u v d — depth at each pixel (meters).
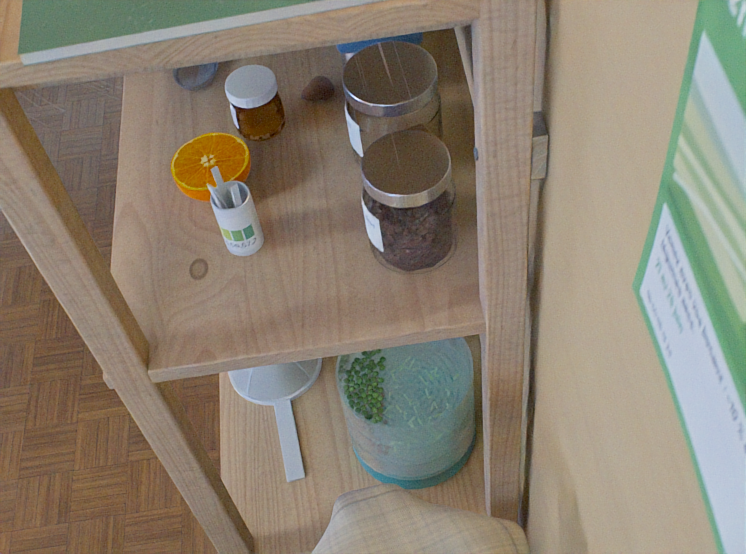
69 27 0.522
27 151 0.579
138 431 2.161
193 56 0.534
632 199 0.444
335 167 0.894
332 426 1.206
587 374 0.618
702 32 0.320
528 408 0.954
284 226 0.856
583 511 0.714
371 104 0.799
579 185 0.555
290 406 1.222
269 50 0.574
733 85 0.300
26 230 0.626
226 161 0.865
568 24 0.522
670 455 0.444
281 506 1.148
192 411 2.180
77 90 2.866
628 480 0.543
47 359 2.298
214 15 0.518
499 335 0.796
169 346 0.790
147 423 0.838
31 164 0.584
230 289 0.819
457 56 0.971
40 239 0.635
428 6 0.527
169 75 0.990
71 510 2.060
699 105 0.333
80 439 2.161
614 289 0.507
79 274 0.668
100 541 2.013
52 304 2.395
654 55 0.378
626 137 0.438
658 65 0.375
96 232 2.525
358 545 0.717
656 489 0.481
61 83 0.574
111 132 2.746
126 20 0.522
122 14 0.525
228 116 0.946
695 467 0.397
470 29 0.964
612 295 0.513
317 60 0.985
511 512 1.091
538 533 1.031
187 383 2.226
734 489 0.355
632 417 0.509
